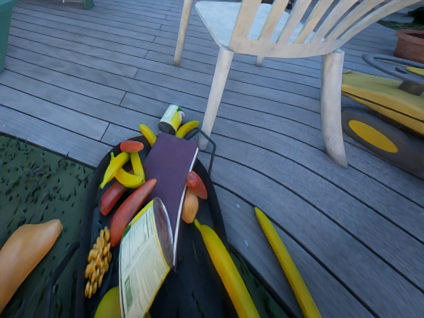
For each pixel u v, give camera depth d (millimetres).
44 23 1696
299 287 635
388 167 933
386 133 919
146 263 534
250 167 806
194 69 1301
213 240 608
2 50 1158
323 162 872
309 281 669
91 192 685
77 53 1375
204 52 1466
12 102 997
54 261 627
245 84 1207
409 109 903
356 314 671
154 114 995
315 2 2502
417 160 905
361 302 689
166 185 659
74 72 1216
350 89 976
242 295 575
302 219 735
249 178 774
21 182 733
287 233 711
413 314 708
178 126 894
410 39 1513
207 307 604
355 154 932
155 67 1295
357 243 746
